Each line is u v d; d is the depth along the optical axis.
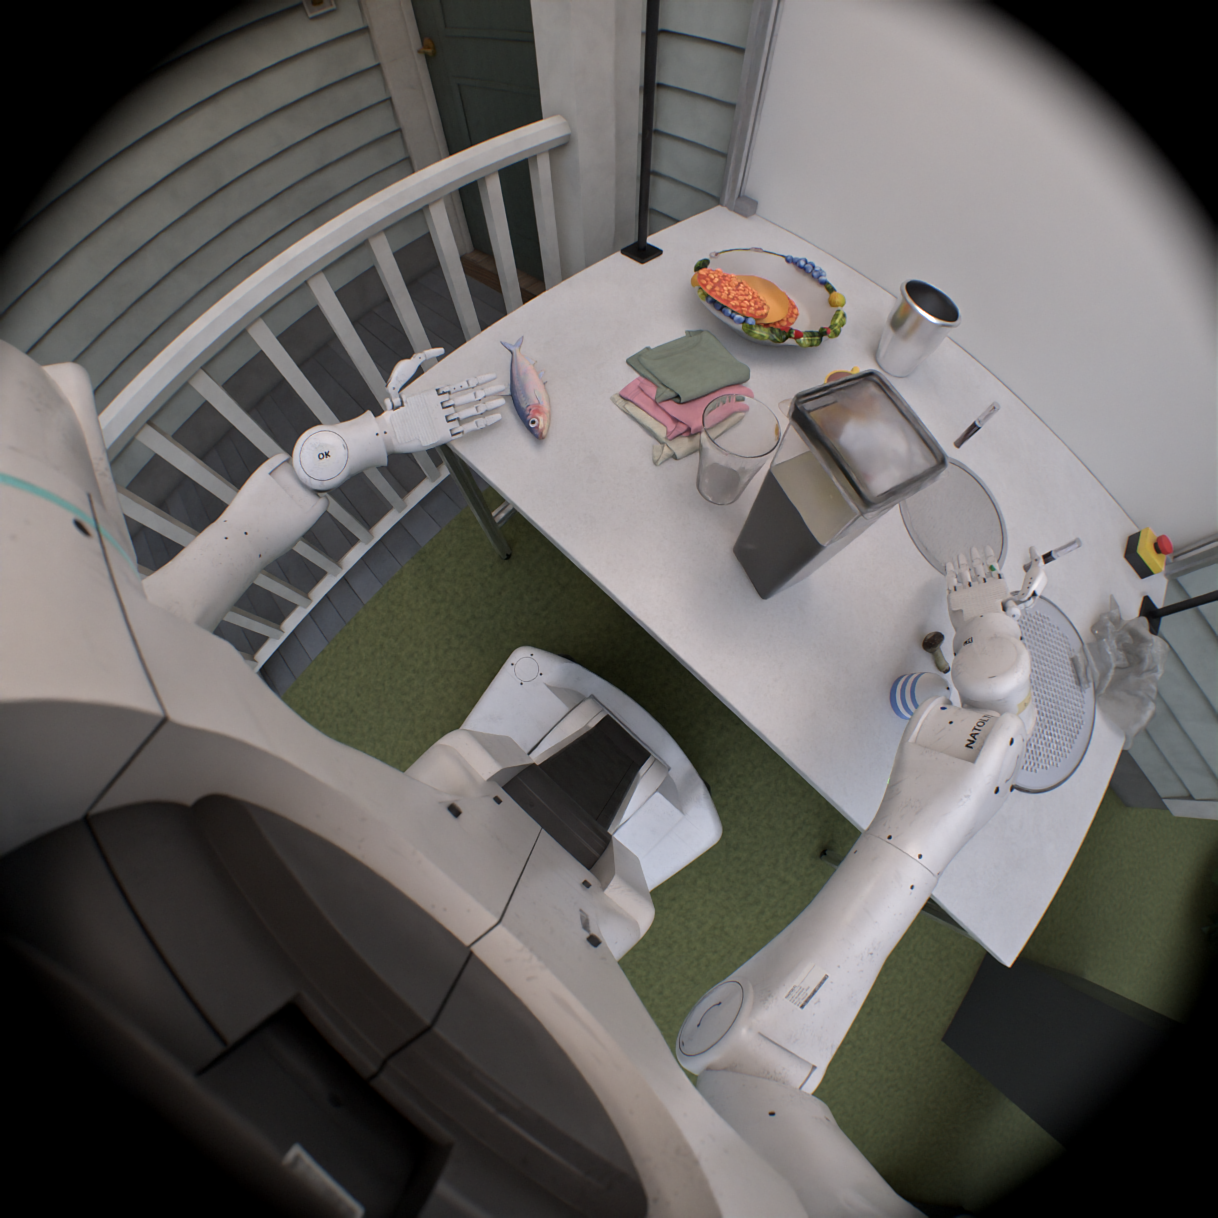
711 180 0.872
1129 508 0.622
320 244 0.555
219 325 0.518
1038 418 0.688
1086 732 0.517
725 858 1.147
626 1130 0.065
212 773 0.068
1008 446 0.663
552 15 0.460
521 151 0.657
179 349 0.492
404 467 1.468
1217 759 0.702
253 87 0.712
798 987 0.248
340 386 1.586
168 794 0.060
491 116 1.049
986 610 0.415
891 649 0.563
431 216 0.674
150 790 0.055
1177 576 0.569
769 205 0.792
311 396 0.785
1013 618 0.393
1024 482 0.642
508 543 1.389
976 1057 0.787
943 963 1.015
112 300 0.841
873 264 0.741
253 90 0.719
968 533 0.611
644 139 0.531
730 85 0.627
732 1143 0.065
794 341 0.619
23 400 0.055
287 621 1.199
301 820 0.089
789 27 0.440
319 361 1.636
